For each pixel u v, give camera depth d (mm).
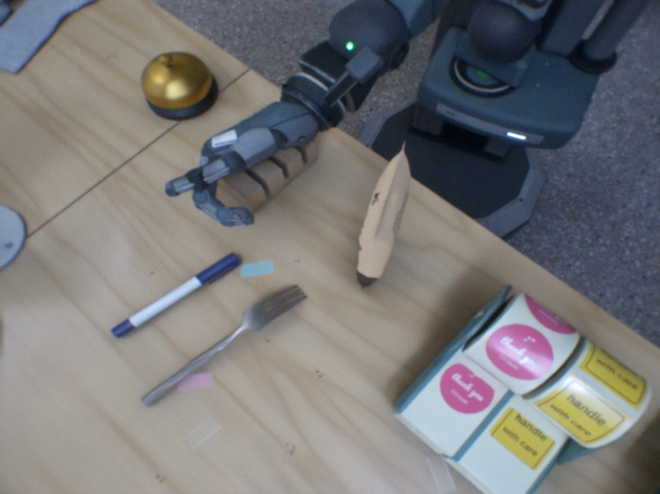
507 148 1203
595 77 861
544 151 1562
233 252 472
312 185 498
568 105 837
